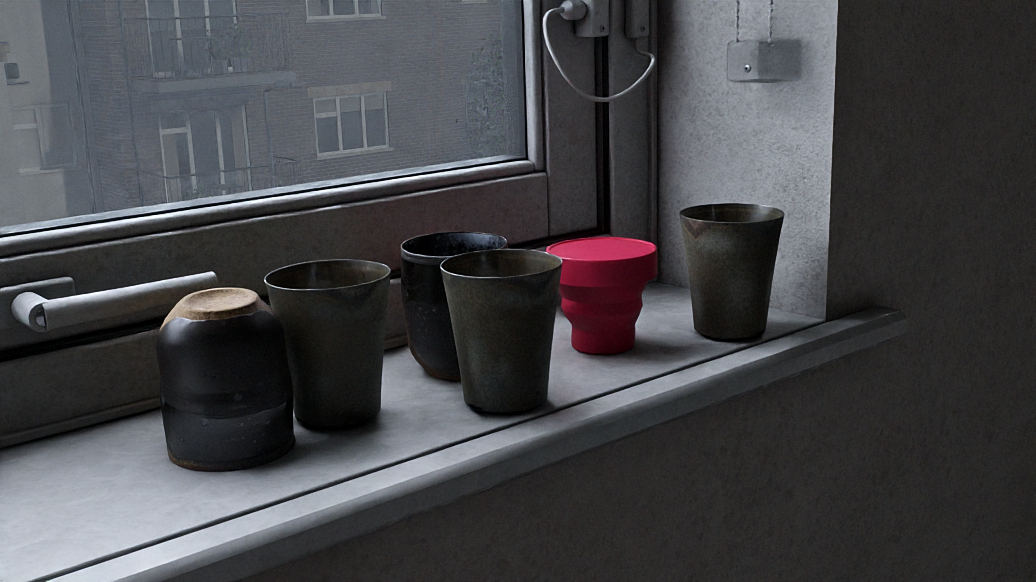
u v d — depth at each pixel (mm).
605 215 1089
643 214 1109
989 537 1258
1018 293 1201
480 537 773
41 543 621
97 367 790
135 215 821
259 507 659
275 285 781
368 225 929
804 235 986
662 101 1083
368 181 941
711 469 921
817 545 1040
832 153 950
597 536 848
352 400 763
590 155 1073
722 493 936
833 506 1046
